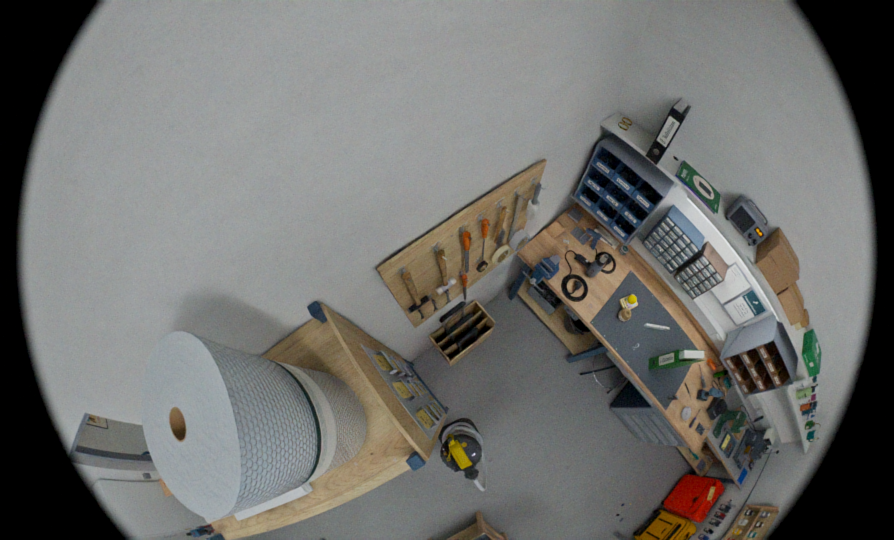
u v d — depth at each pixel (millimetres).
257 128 318
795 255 488
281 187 428
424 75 450
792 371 456
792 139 343
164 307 347
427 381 2209
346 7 260
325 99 366
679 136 976
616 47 744
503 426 1974
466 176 808
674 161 1022
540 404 2046
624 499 1398
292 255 563
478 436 1774
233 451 182
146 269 276
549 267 1562
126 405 297
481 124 669
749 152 625
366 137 482
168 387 208
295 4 211
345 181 527
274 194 426
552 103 796
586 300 1595
